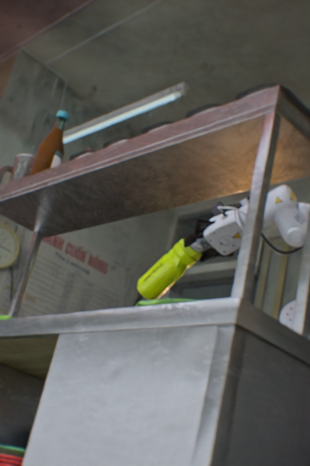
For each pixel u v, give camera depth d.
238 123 1.120
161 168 1.319
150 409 0.972
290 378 1.001
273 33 3.966
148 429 0.958
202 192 1.372
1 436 1.630
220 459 0.868
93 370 1.105
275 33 3.962
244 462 0.903
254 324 0.949
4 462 1.243
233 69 4.347
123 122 5.224
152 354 1.020
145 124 5.180
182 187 1.372
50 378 1.180
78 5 4.118
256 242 0.985
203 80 4.521
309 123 1.130
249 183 1.295
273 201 1.640
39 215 1.677
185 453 0.891
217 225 1.702
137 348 1.050
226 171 1.273
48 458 1.089
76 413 1.088
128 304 5.058
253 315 0.950
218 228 1.700
